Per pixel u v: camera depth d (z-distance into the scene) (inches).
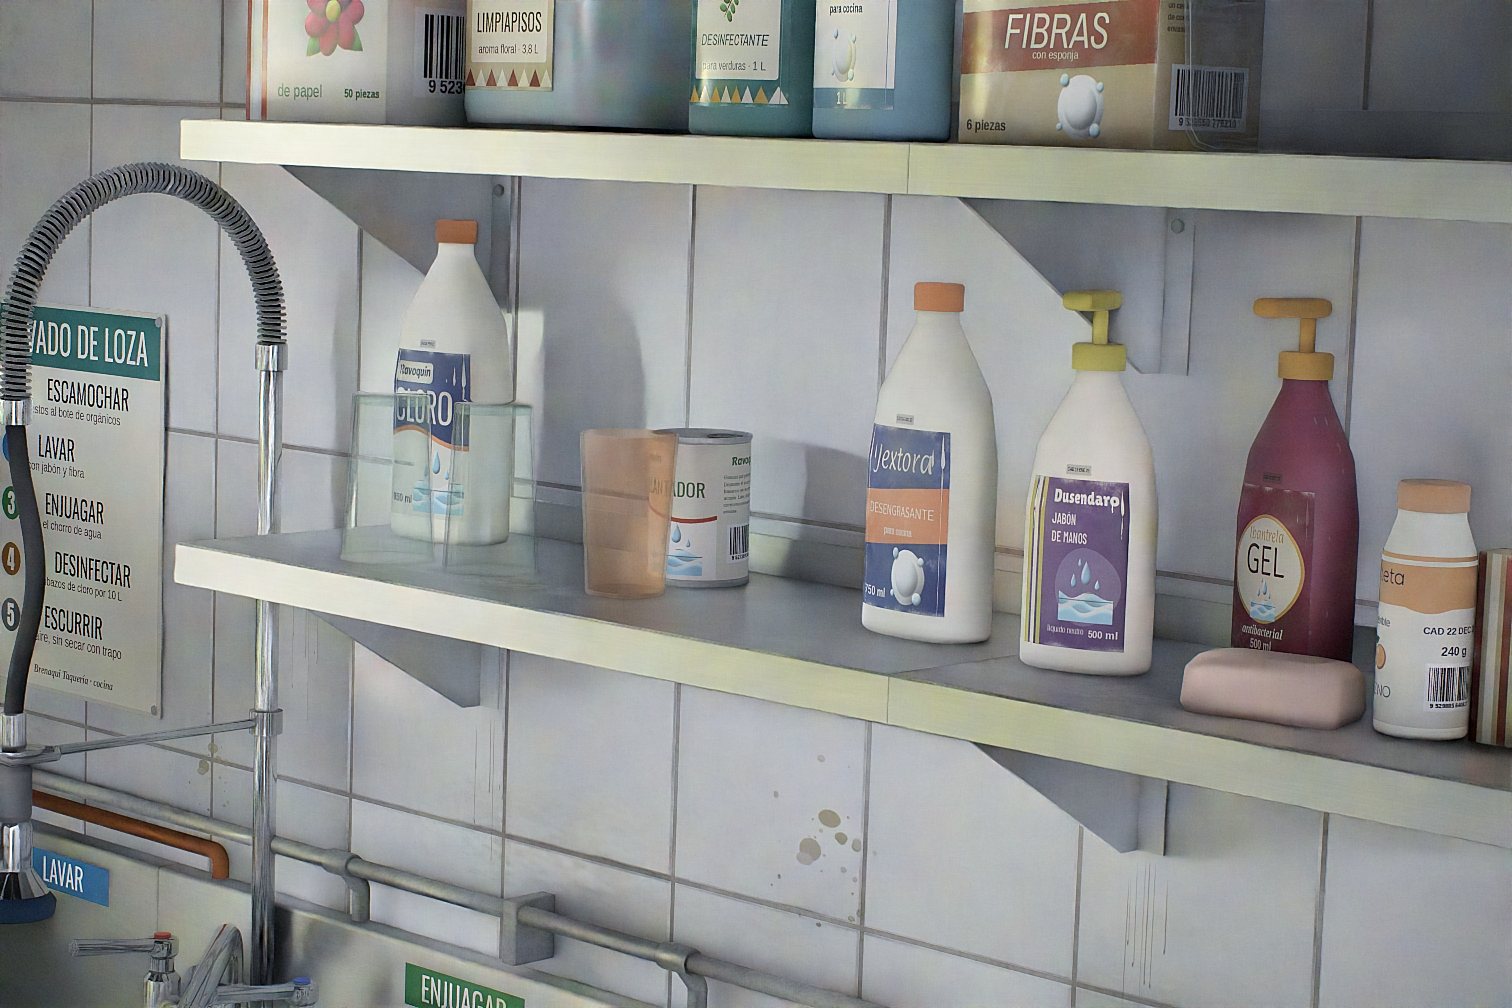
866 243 91.31
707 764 97.05
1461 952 79.12
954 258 89.08
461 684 103.18
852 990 93.45
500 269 101.89
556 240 100.30
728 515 91.22
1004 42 78.12
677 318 96.79
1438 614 70.24
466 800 104.94
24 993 121.59
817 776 93.91
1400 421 79.42
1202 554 83.82
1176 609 84.17
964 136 79.36
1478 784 66.32
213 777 114.48
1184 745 71.39
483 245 101.92
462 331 97.88
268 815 109.32
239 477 112.35
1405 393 79.27
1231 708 72.82
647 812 99.00
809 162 78.18
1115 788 84.63
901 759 91.58
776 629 83.88
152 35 114.32
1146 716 72.79
